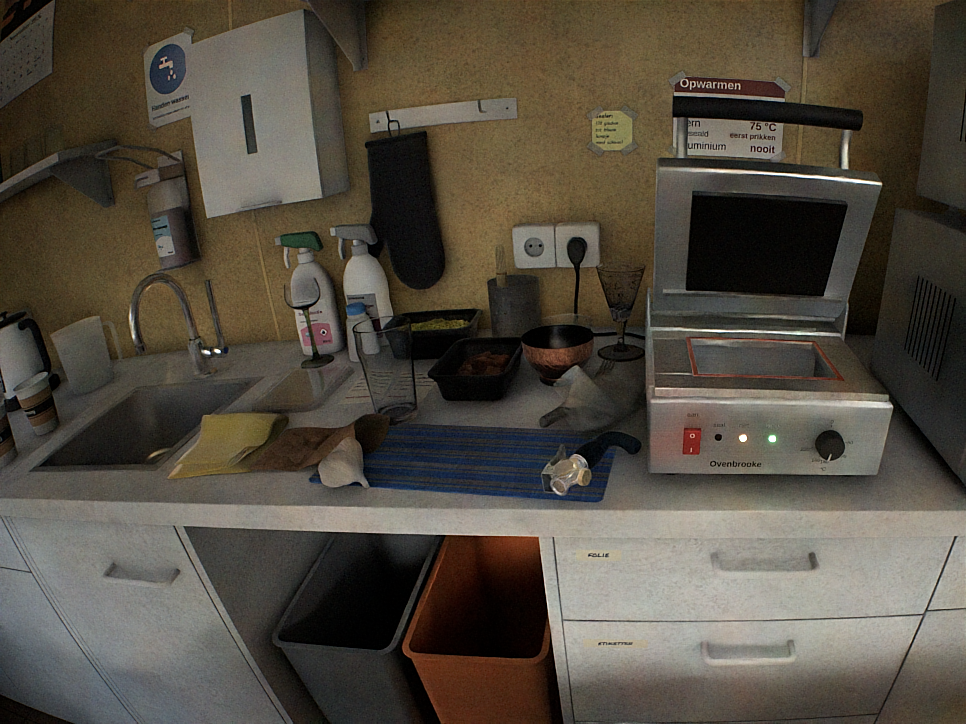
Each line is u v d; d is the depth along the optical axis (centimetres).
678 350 75.5
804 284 74.3
